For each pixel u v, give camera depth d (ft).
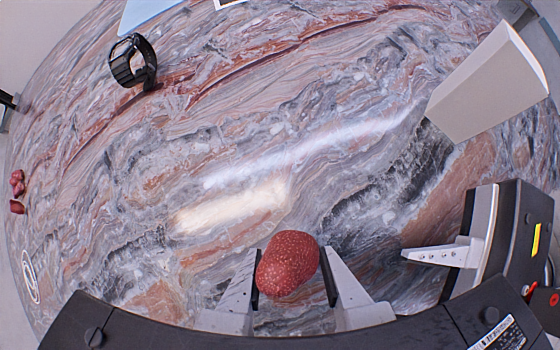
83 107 0.733
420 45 0.660
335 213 0.569
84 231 0.610
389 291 0.510
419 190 0.560
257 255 0.290
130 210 0.611
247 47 0.694
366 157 0.591
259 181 0.600
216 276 0.556
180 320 0.531
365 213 0.562
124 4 0.909
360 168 0.586
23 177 0.707
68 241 0.607
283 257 0.216
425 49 0.655
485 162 0.551
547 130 0.521
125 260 0.579
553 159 0.481
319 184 0.587
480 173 0.546
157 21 0.790
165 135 0.650
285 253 0.223
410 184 0.566
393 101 0.618
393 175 0.575
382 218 0.555
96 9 1.003
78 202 0.636
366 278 0.526
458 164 0.562
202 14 0.761
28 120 0.844
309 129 0.618
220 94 0.662
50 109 0.792
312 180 0.590
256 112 0.639
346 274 0.239
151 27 0.785
